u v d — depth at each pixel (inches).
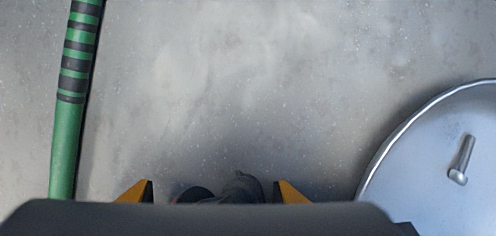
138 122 6.36
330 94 6.11
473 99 5.76
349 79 6.08
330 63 6.08
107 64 6.32
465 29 5.87
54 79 6.41
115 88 6.34
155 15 6.21
